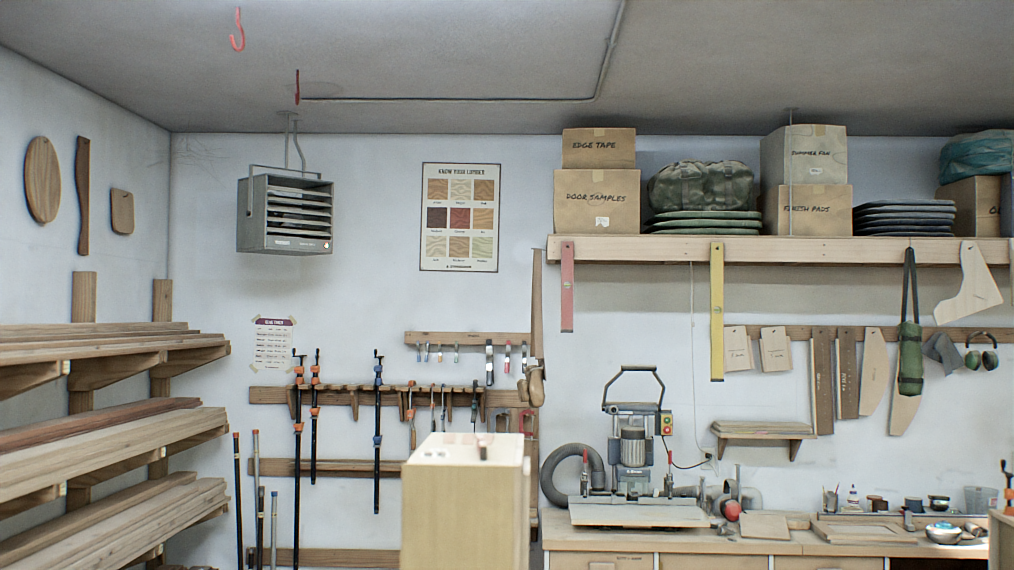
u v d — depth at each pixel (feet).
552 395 15.031
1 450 9.302
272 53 10.643
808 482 14.847
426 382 15.106
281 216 14.012
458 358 15.102
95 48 10.526
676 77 11.489
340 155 15.284
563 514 14.351
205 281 15.285
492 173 15.174
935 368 14.843
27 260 11.045
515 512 7.320
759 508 14.491
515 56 10.647
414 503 7.349
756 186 15.039
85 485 11.943
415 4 8.908
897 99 12.492
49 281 11.554
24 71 10.935
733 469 14.893
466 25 9.533
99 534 10.542
